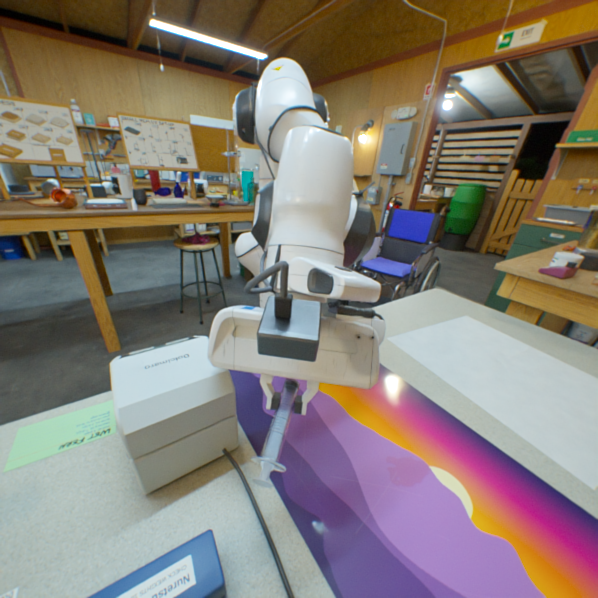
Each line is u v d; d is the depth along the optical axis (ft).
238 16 9.868
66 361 5.373
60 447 1.247
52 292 8.016
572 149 6.355
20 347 5.676
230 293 8.672
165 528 0.997
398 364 1.945
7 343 5.770
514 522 1.078
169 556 0.802
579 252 3.006
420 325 2.477
